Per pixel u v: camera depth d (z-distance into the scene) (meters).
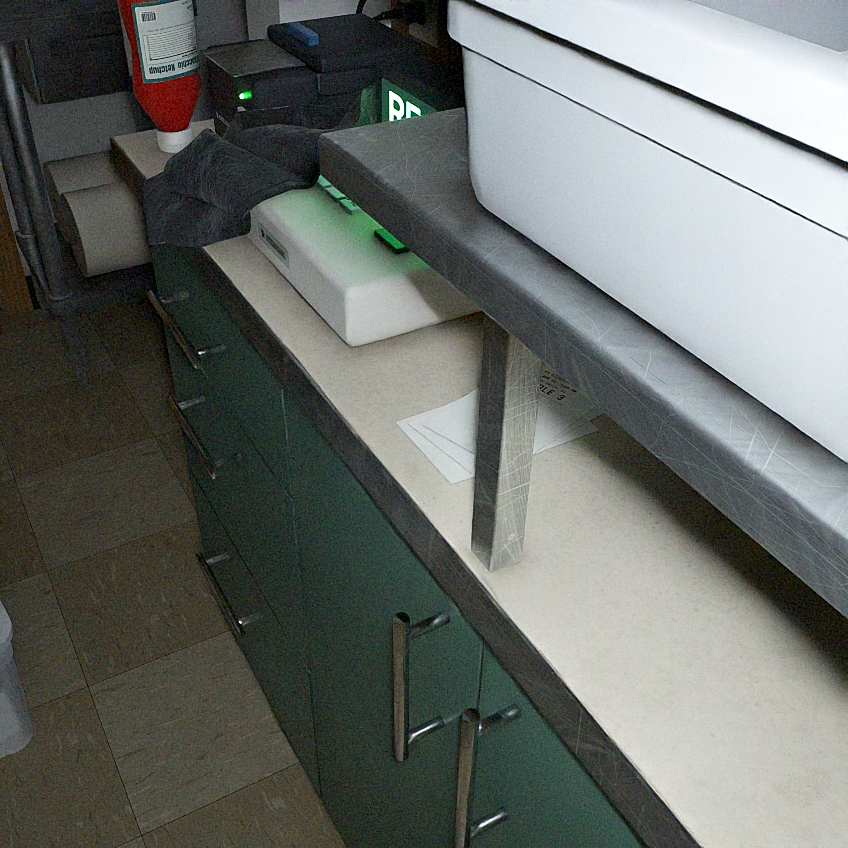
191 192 0.902
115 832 1.397
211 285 0.920
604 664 0.527
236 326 0.976
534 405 0.514
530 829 0.682
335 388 0.732
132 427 2.167
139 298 2.625
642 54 0.214
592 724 0.499
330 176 0.409
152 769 1.481
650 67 0.214
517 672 0.562
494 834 0.751
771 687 0.516
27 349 2.417
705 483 0.251
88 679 1.614
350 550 0.861
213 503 1.373
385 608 0.822
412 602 0.757
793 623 0.552
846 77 0.178
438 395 0.727
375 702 0.938
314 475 0.890
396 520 0.665
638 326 0.287
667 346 0.278
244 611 1.412
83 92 1.908
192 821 1.413
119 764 1.486
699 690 0.514
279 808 1.432
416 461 0.664
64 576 1.801
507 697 0.647
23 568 1.815
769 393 0.247
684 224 0.250
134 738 1.524
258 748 1.514
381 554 0.789
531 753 0.640
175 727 1.542
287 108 0.979
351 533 0.843
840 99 0.174
